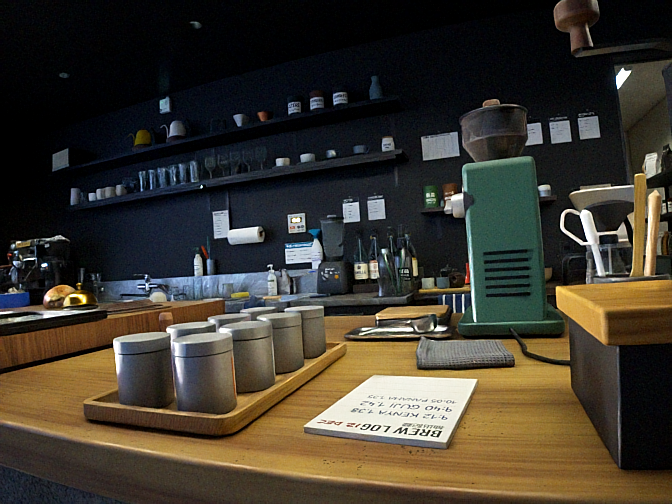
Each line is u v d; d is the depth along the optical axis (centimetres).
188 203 310.0
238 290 287.3
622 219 57.0
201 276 297.7
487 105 73.1
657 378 20.7
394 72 257.6
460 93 244.4
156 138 320.9
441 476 23.2
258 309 58.0
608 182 218.0
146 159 319.1
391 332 71.5
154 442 30.3
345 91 253.6
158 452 28.5
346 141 268.4
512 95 234.5
